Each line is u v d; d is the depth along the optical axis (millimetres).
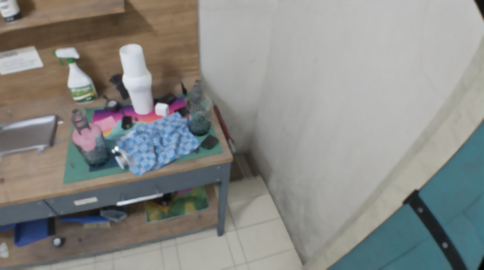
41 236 1348
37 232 1362
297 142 1309
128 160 958
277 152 1573
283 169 1533
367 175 860
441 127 513
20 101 1213
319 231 1242
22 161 959
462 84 482
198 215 1441
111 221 1436
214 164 993
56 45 1076
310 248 1362
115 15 1057
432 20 530
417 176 596
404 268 679
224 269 1476
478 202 440
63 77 1195
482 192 429
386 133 748
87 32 1078
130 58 943
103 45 1141
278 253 1543
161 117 1138
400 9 610
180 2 1096
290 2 1120
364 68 786
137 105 1110
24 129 1077
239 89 1575
